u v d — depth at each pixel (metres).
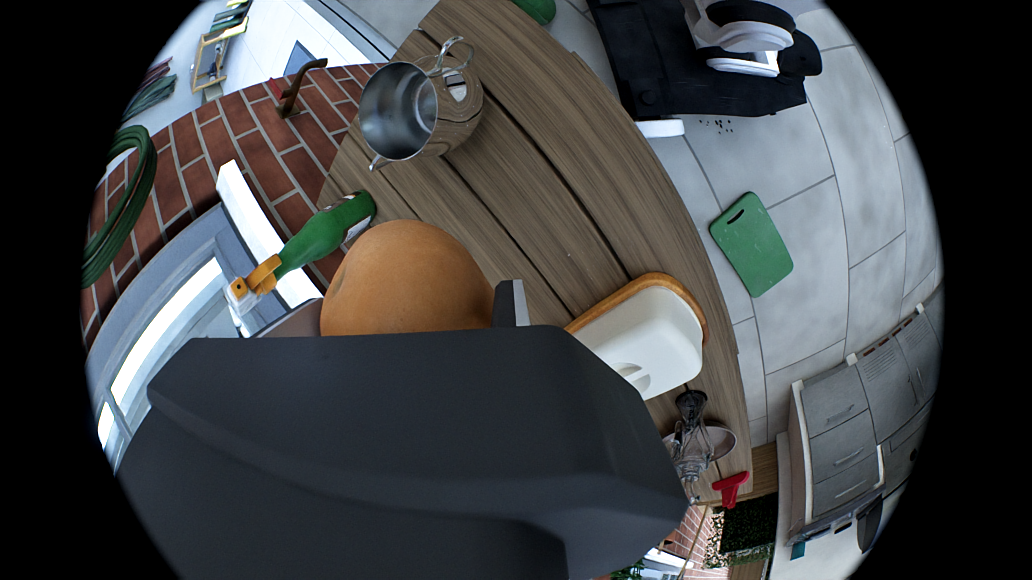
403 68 0.186
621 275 0.284
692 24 0.286
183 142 0.195
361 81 0.617
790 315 0.863
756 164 0.642
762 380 1.113
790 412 1.093
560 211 0.268
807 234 0.654
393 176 0.308
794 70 0.228
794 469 0.880
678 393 0.350
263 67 0.927
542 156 0.245
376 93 0.187
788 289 0.814
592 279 0.300
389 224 0.090
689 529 1.283
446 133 0.195
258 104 0.353
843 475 0.390
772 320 0.925
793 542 0.483
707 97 0.498
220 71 0.936
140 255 0.134
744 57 0.288
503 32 0.172
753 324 0.984
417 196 0.315
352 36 0.770
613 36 0.480
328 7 0.632
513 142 0.240
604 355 0.270
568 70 0.181
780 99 0.370
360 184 0.333
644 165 0.211
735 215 0.789
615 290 0.297
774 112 0.409
